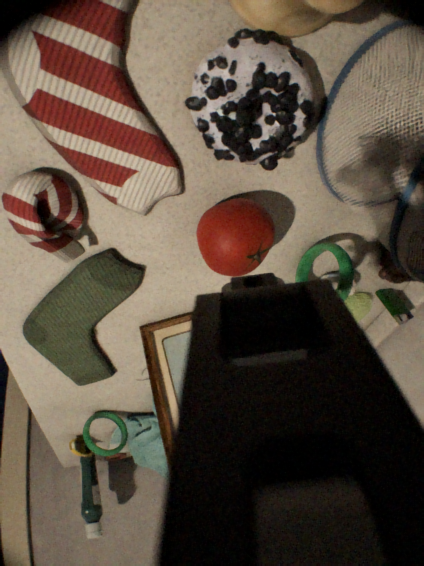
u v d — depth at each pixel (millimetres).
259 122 188
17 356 328
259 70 155
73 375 373
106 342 355
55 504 632
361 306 419
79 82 154
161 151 201
